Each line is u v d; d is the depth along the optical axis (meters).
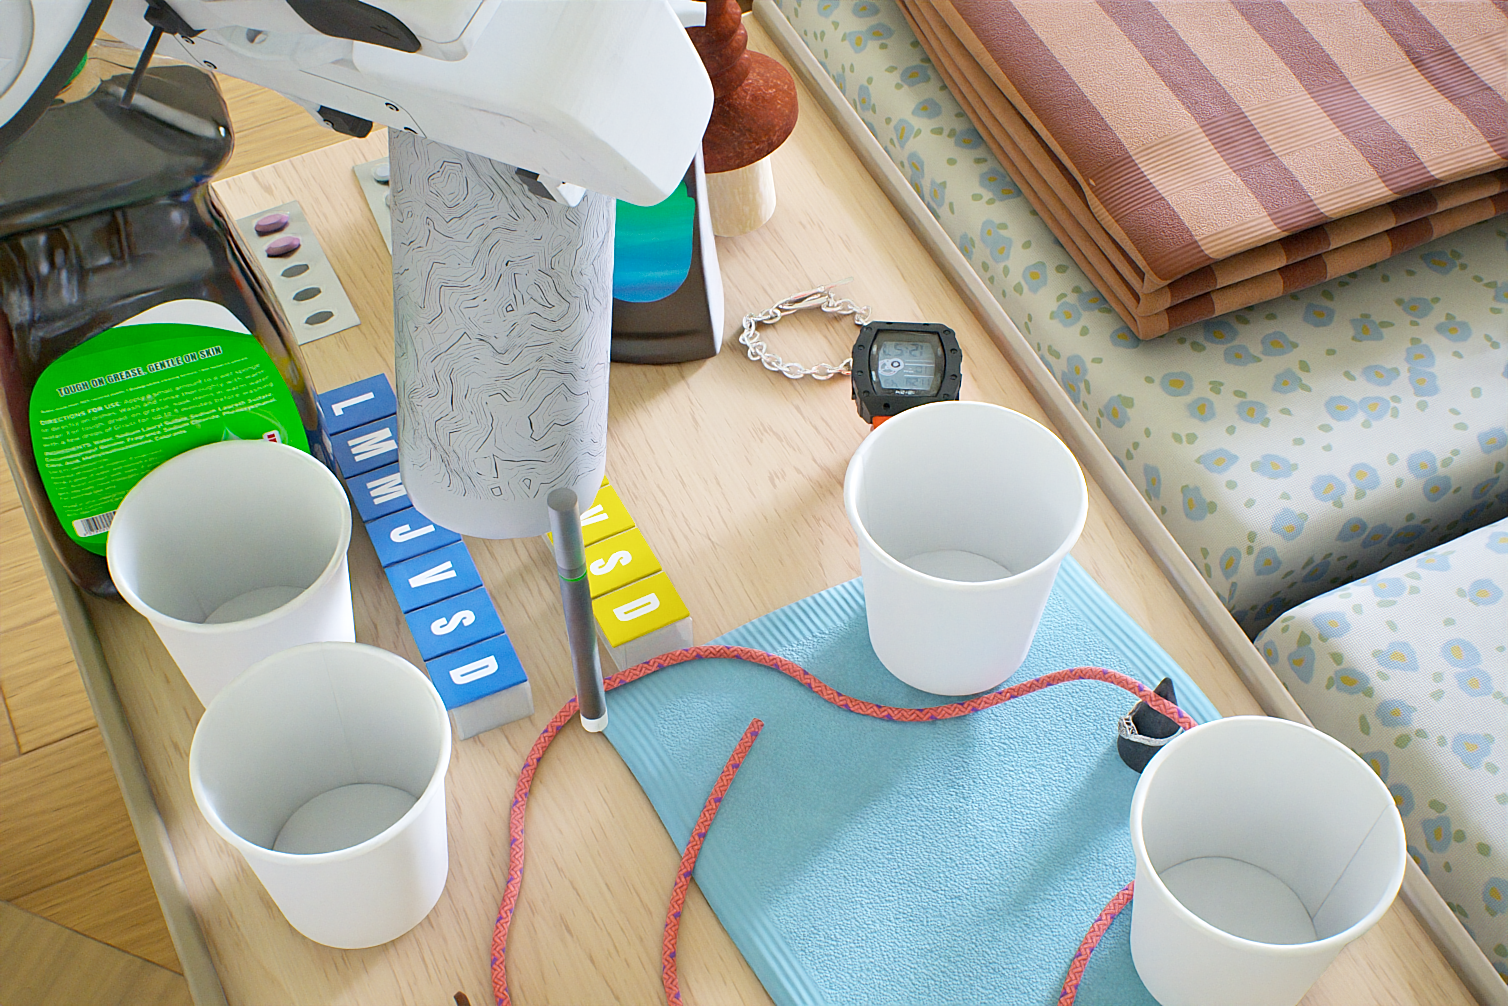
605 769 0.793
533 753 0.791
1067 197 1.209
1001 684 0.809
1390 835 0.674
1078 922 0.750
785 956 0.743
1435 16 1.248
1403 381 1.181
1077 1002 0.731
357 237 0.959
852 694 0.807
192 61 0.630
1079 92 1.219
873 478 0.783
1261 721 0.695
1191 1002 0.710
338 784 0.779
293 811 0.774
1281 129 1.193
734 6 0.871
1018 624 0.769
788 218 0.961
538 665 0.820
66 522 0.793
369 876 0.701
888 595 0.762
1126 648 0.816
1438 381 1.183
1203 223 1.155
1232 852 0.751
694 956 0.747
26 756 1.688
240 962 0.749
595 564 0.821
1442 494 1.160
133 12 0.516
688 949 0.749
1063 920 0.751
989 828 0.773
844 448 0.881
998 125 1.264
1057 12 1.259
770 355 0.907
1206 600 0.823
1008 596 0.744
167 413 0.765
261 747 0.741
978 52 1.256
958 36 1.271
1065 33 1.247
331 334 0.924
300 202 0.972
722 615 0.833
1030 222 1.264
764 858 0.766
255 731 0.735
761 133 0.887
